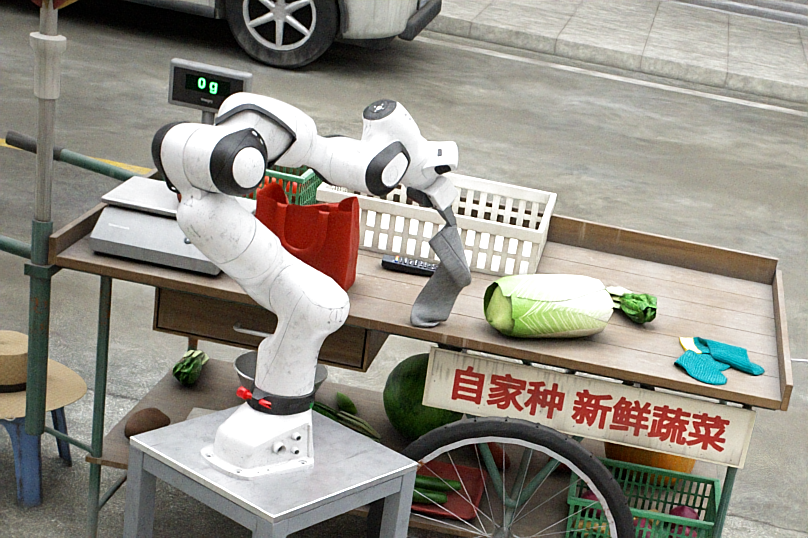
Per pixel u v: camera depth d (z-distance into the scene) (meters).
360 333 3.344
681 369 3.277
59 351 4.597
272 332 3.362
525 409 3.333
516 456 3.888
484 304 3.288
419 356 3.856
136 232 3.281
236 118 2.622
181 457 2.885
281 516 2.755
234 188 2.559
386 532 3.082
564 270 3.768
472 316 3.350
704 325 3.572
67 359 4.555
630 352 3.318
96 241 3.263
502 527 3.372
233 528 3.804
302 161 2.742
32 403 3.392
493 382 3.316
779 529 4.341
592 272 3.793
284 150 2.692
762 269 3.951
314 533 3.851
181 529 3.756
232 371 4.062
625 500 3.280
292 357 2.846
